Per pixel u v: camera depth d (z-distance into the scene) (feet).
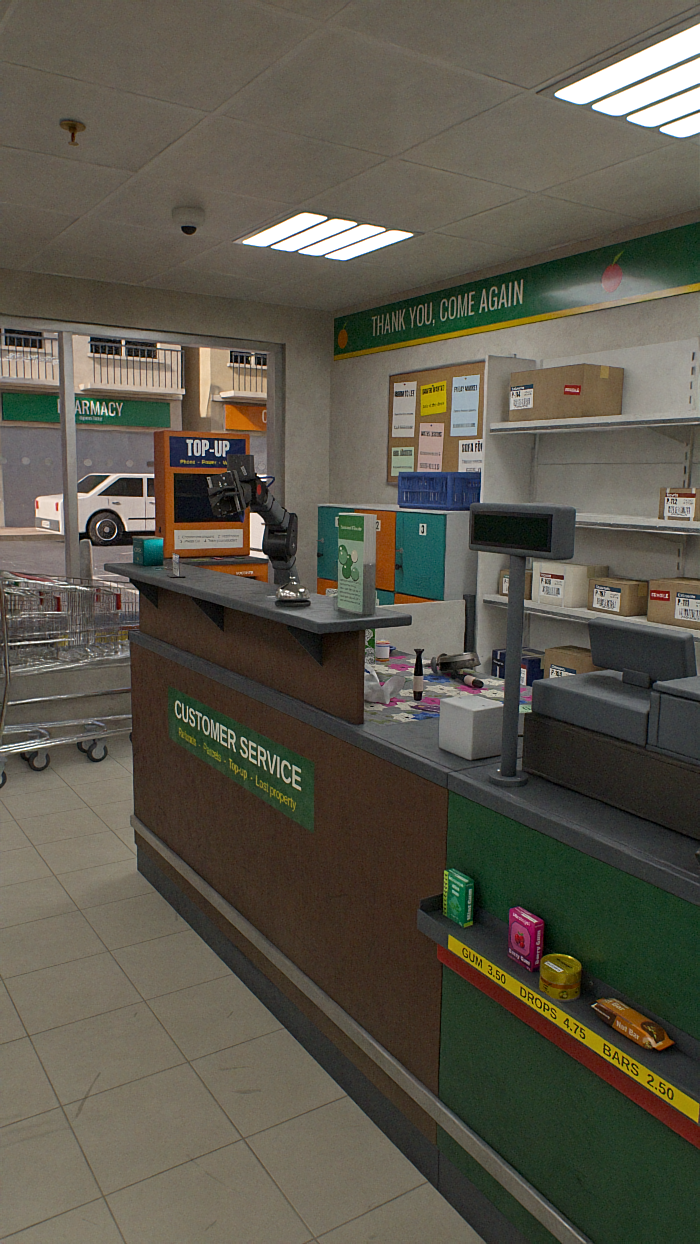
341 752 6.425
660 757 4.547
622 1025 4.198
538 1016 4.799
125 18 6.456
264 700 7.365
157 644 9.362
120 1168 6.008
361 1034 6.383
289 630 6.550
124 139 8.797
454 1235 5.517
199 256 13.356
